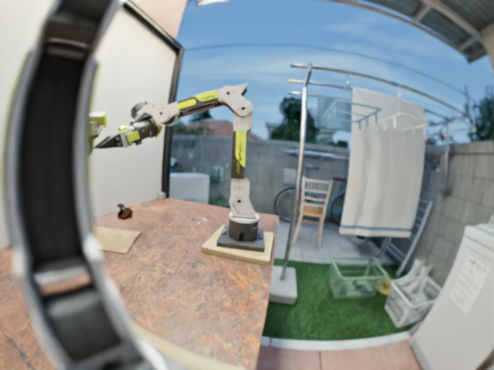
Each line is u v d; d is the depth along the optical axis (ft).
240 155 1.621
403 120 3.352
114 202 2.209
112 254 1.245
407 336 2.005
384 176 3.638
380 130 3.552
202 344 0.649
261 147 11.458
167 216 2.404
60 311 0.176
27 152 0.224
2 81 0.420
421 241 4.150
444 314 1.251
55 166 0.293
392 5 2.188
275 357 2.367
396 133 3.454
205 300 0.981
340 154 10.380
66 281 0.737
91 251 0.261
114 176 2.178
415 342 1.582
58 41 0.190
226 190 12.271
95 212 1.873
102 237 1.433
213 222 2.402
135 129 1.496
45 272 0.221
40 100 0.240
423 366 0.955
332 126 4.596
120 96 2.030
